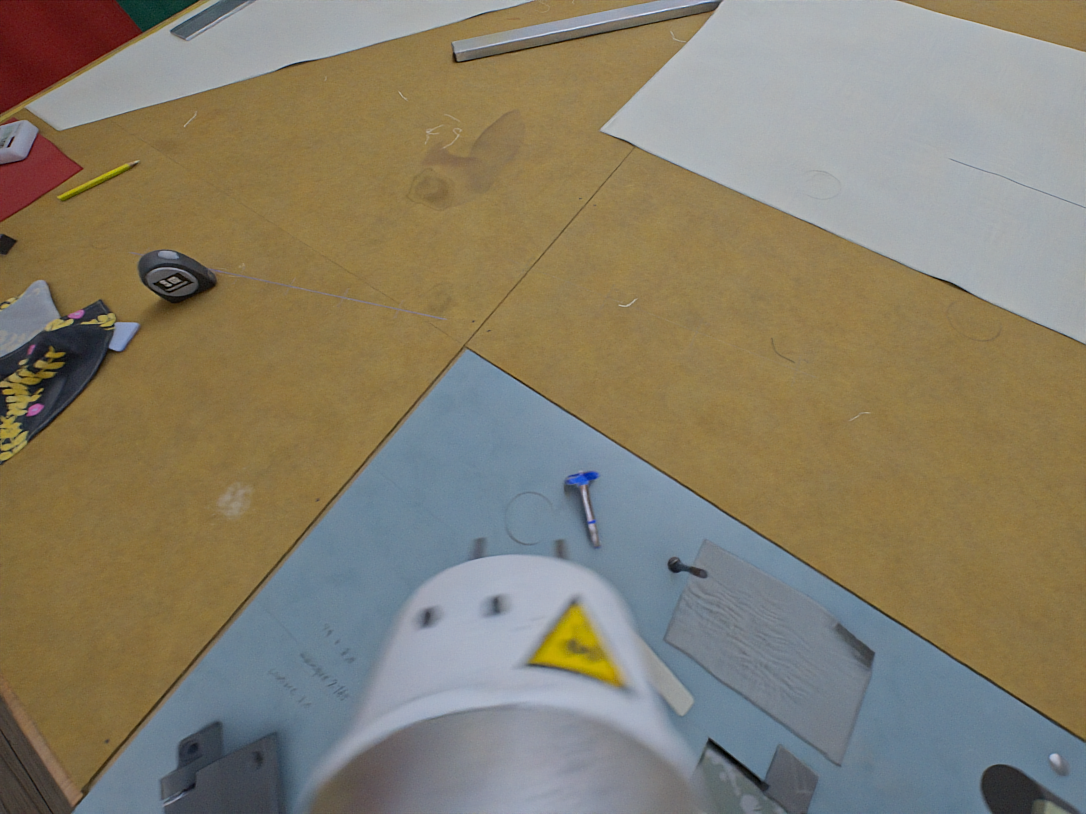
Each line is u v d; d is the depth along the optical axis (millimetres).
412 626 92
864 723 348
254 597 414
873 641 371
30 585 424
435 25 814
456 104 712
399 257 579
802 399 467
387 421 479
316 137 693
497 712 55
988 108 645
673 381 483
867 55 710
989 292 510
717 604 388
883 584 389
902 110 652
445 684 72
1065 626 369
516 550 416
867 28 744
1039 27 724
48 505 457
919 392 464
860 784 333
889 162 608
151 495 456
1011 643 366
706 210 588
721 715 355
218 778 335
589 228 584
